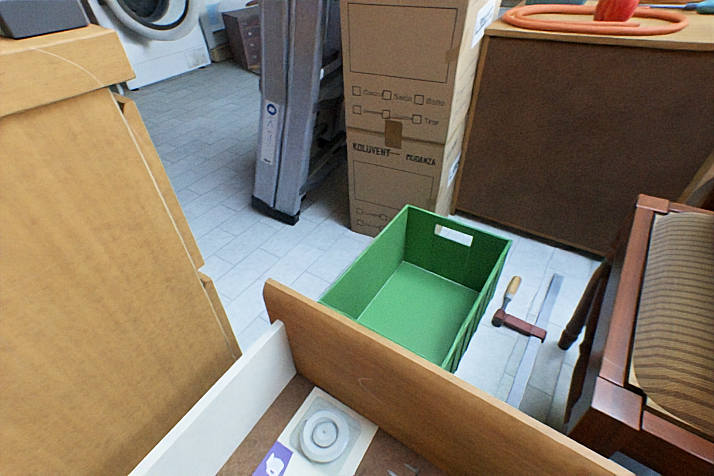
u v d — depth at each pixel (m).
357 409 0.516
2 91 0.251
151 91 2.305
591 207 1.047
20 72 0.254
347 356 0.438
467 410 0.359
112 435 0.426
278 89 1.052
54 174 0.291
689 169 0.887
